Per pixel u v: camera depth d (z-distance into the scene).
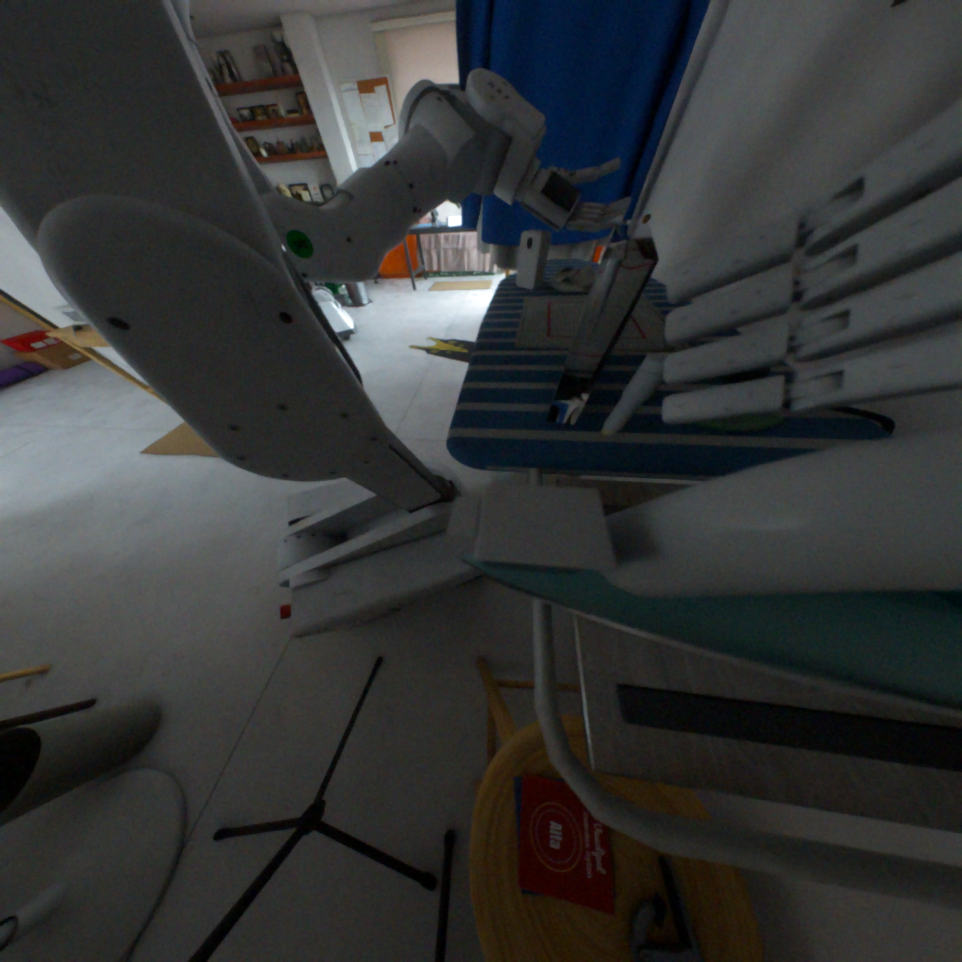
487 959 0.265
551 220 0.416
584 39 0.553
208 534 1.104
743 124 0.448
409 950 0.477
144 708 0.699
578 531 0.065
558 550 0.062
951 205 0.051
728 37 0.502
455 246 3.816
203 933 0.498
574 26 0.541
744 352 0.078
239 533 1.100
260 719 0.700
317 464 0.278
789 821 0.294
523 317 0.402
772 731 0.099
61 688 0.767
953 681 0.070
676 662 0.116
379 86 2.844
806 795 0.090
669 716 0.103
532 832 0.310
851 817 0.248
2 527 1.183
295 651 0.802
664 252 0.649
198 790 0.620
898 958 0.214
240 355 0.164
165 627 0.866
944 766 0.091
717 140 0.505
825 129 0.324
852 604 0.068
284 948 0.484
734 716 0.102
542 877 0.289
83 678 0.781
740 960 0.258
